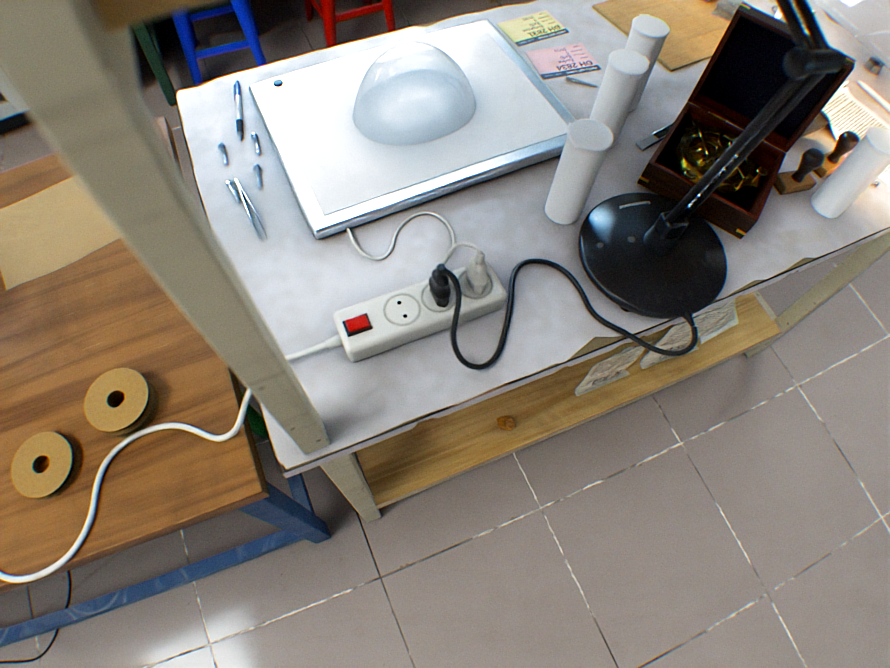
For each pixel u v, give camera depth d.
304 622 1.193
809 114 0.660
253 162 0.752
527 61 0.852
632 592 1.220
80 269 0.721
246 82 0.830
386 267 0.673
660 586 1.224
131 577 1.229
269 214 0.711
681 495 1.320
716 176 0.525
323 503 1.314
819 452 1.363
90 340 0.672
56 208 0.770
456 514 1.303
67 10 0.133
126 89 0.171
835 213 0.703
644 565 1.246
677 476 1.341
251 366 0.352
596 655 1.160
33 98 0.150
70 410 0.629
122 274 0.716
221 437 0.605
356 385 0.602
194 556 1.255
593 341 0.628
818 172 0.745
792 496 1.312
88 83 0.154
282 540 1.125
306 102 0.776
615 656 1.158
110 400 0.613
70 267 0.722
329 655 1.162
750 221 0.662
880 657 1.122
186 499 0.584
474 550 1.266
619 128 0.731
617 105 0.689
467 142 0.739
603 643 1.171
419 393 0.598
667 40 0.880
